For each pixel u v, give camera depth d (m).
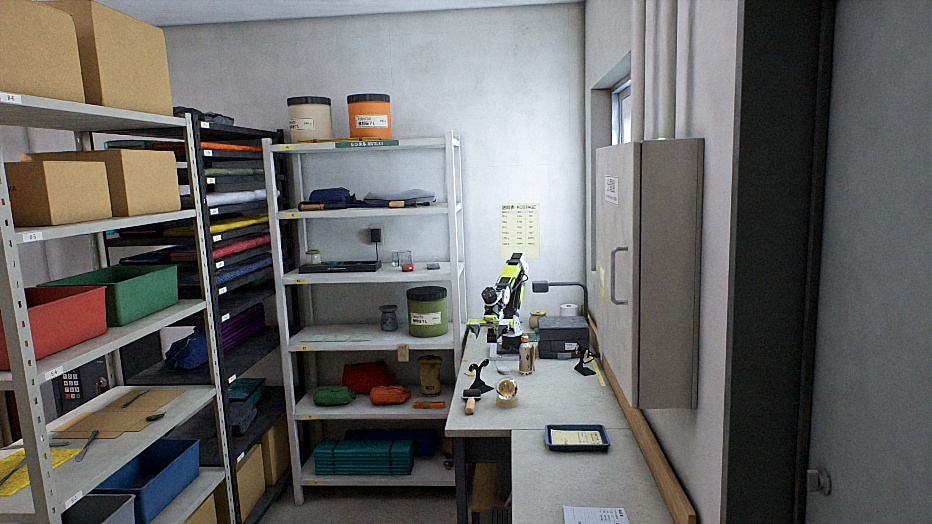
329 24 3.018
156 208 2.062
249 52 3.069
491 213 3.119
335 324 3.256
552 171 3.061
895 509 0.817
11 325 1.413
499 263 3.159
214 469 2.414
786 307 1.029
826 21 0.937
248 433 2.740
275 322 3.302
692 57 1.241
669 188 1.196
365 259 3.207
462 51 2.995
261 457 2.891
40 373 1.483
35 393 1.461
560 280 3.152
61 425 2.027
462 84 3.021
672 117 1.264
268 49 3.060
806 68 0.963
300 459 3.241
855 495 0.913
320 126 2.822
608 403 2.071
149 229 2.394
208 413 2.991
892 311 0.813
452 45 2.993
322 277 2.817
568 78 2.980
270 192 2.763
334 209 2.790
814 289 1.007
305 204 2.799
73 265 3.330
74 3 1.739
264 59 3.070
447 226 3.146
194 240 2.305
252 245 2.776
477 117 3.043
